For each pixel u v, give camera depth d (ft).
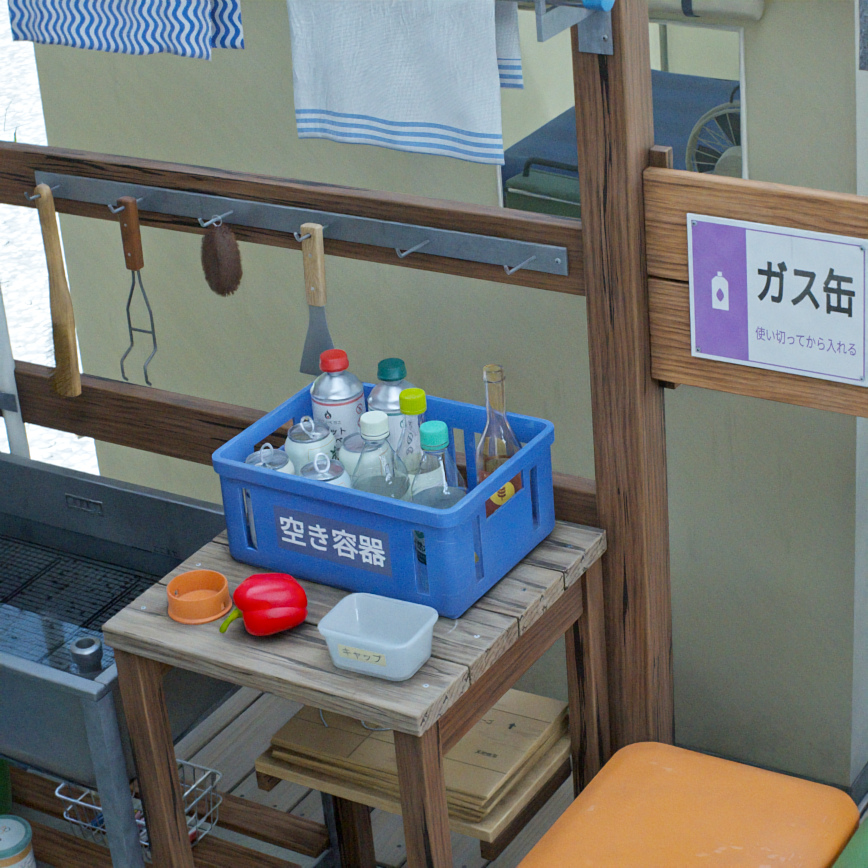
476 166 10.914
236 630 8.617
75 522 10.738
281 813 10.943
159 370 12.715
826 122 9.789
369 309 11.680
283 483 8.698
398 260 9.210
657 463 9.034
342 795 9.389
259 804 11.025
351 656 8.229
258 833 10.816
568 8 7.918
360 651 8.190
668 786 8.749
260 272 11.998
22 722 9.371
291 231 9.426
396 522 8.480
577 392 11.185
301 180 9.405
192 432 10.297
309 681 8.249
